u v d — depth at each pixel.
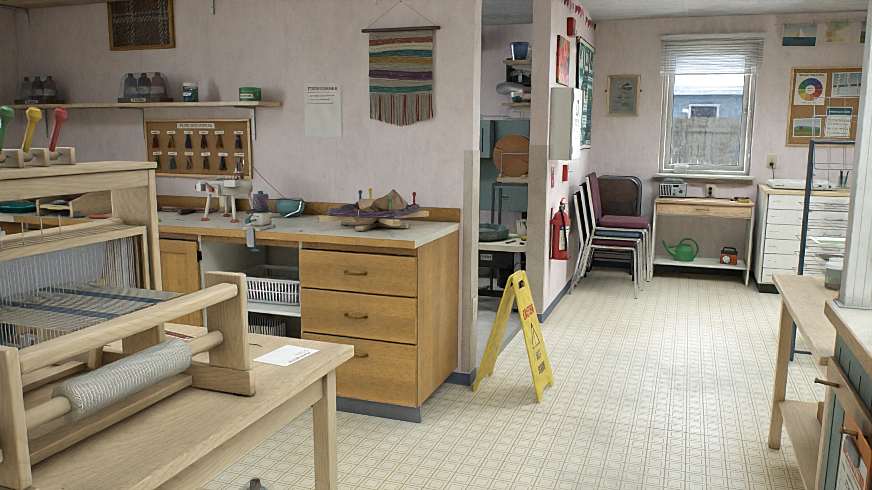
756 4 5.577
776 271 5.666
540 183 4.708
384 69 3.556
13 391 1.027
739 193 6.329
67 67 4.242
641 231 5.467
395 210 3.165
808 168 3.879
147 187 1.599
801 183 5.595
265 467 2.768
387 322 3.093
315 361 1.847
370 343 3.139
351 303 3.139
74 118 4.285
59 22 4.209
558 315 5.063
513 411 3.338
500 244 5.099
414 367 3.084
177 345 1.440
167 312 1.342
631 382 3.727
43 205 3.673
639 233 5.490
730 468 2.776
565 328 4.733
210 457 1.483
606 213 6.215
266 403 1.576
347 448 2.941
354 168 3.700
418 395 3.134
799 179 6.145
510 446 2.968
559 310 5.202
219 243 3.526
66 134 4.327
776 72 6.073
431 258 3.183
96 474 1.233
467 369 3.661
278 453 2.889
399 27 3.494
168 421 1.461
